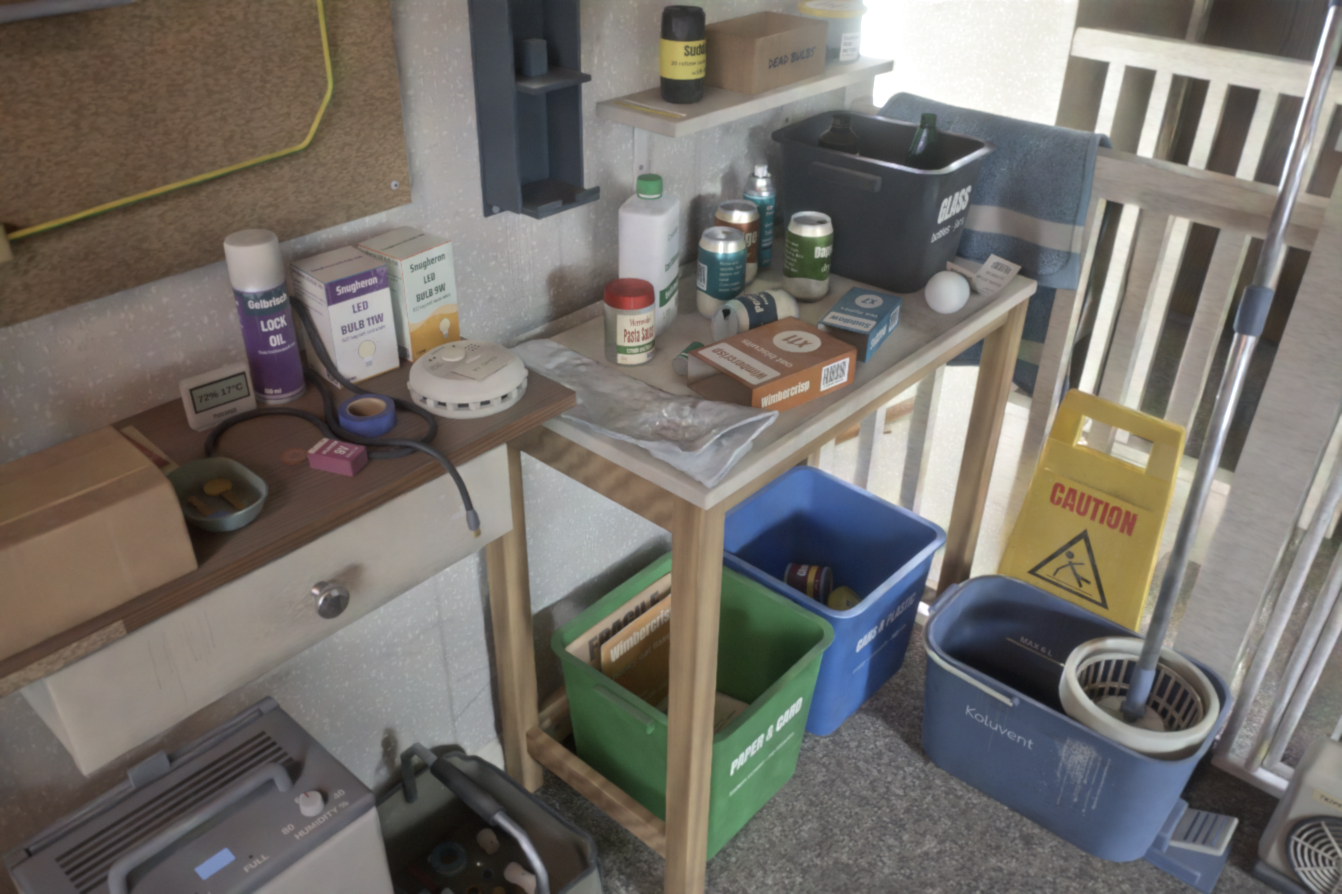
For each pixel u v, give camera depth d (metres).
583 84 1.321
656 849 1.506
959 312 1.503
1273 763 1.707
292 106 1.025
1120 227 2.401
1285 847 1.537
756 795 1.651
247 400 1.031
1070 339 1.669
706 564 1.179
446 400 1.028
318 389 1.075
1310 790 1.480
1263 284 1.376
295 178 1.056
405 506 0.978
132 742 0.847
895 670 1.945
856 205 1.517
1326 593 1.541
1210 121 2.190
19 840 1.113
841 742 1.819
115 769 1.173
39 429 0.974
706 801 1.413
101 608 0.790
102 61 0.882
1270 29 2.824
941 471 2.982
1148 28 2.683
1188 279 3.228
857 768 1.772
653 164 1.473
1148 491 1.626
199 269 1.034
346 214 1.115
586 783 1.568
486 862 1.592
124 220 0.945
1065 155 1.515
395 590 1.008
